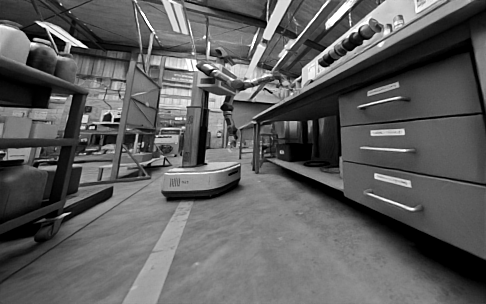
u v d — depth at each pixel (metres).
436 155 0.393
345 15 5.418
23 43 0.592
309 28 2.749
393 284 0.464
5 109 4.766
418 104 0.436
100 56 5.947
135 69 1.875
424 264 0.534
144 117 2.245
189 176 1.147
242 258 0.576
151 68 6.619
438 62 0.402
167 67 7.019
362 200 0.578
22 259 0.593
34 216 0.634
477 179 0.329
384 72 0.505
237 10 5.467
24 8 4.510
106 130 3.407
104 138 5.611
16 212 0.614
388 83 0.518
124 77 6.288
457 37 0.350
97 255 0.606
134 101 1.950
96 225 0.823
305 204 1.028
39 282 0.494
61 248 0.650
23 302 0.433
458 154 0.358
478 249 0.322
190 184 1.138
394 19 1.074
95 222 0.854
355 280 0.480
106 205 1.076
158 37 6.367
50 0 4.180
